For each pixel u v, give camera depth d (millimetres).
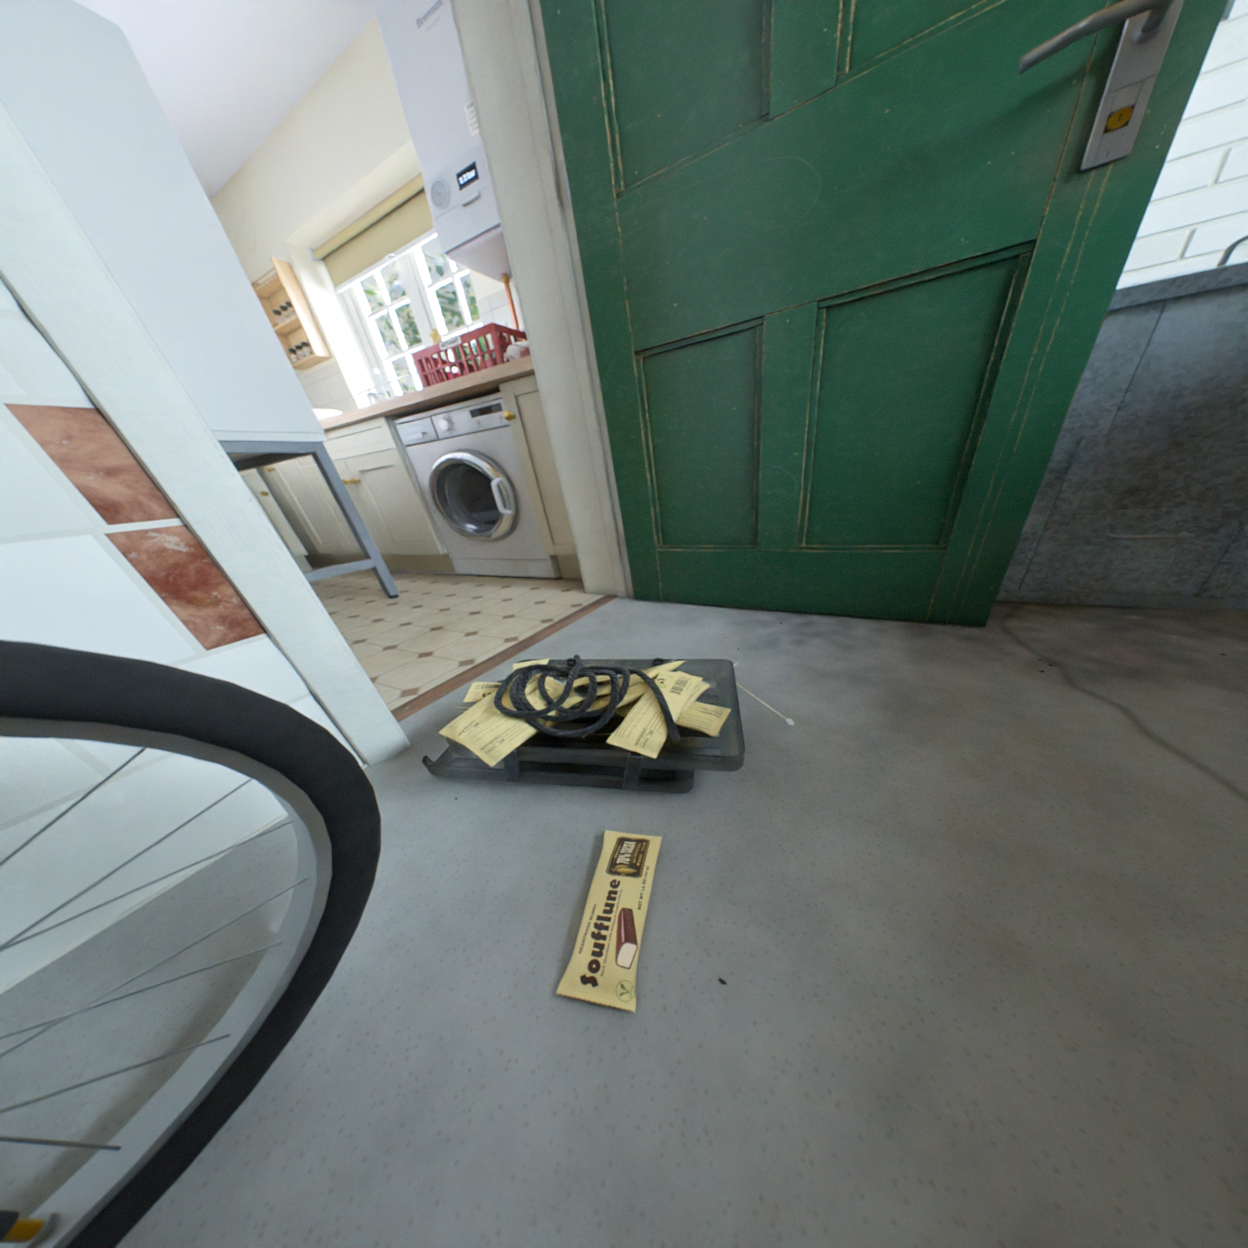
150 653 410
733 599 1106
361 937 376
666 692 523
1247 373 661
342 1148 254
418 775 587
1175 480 757
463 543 1796
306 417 1287
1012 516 731
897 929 339
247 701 241
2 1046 323
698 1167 234
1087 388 746
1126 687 617
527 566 1690
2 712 171
